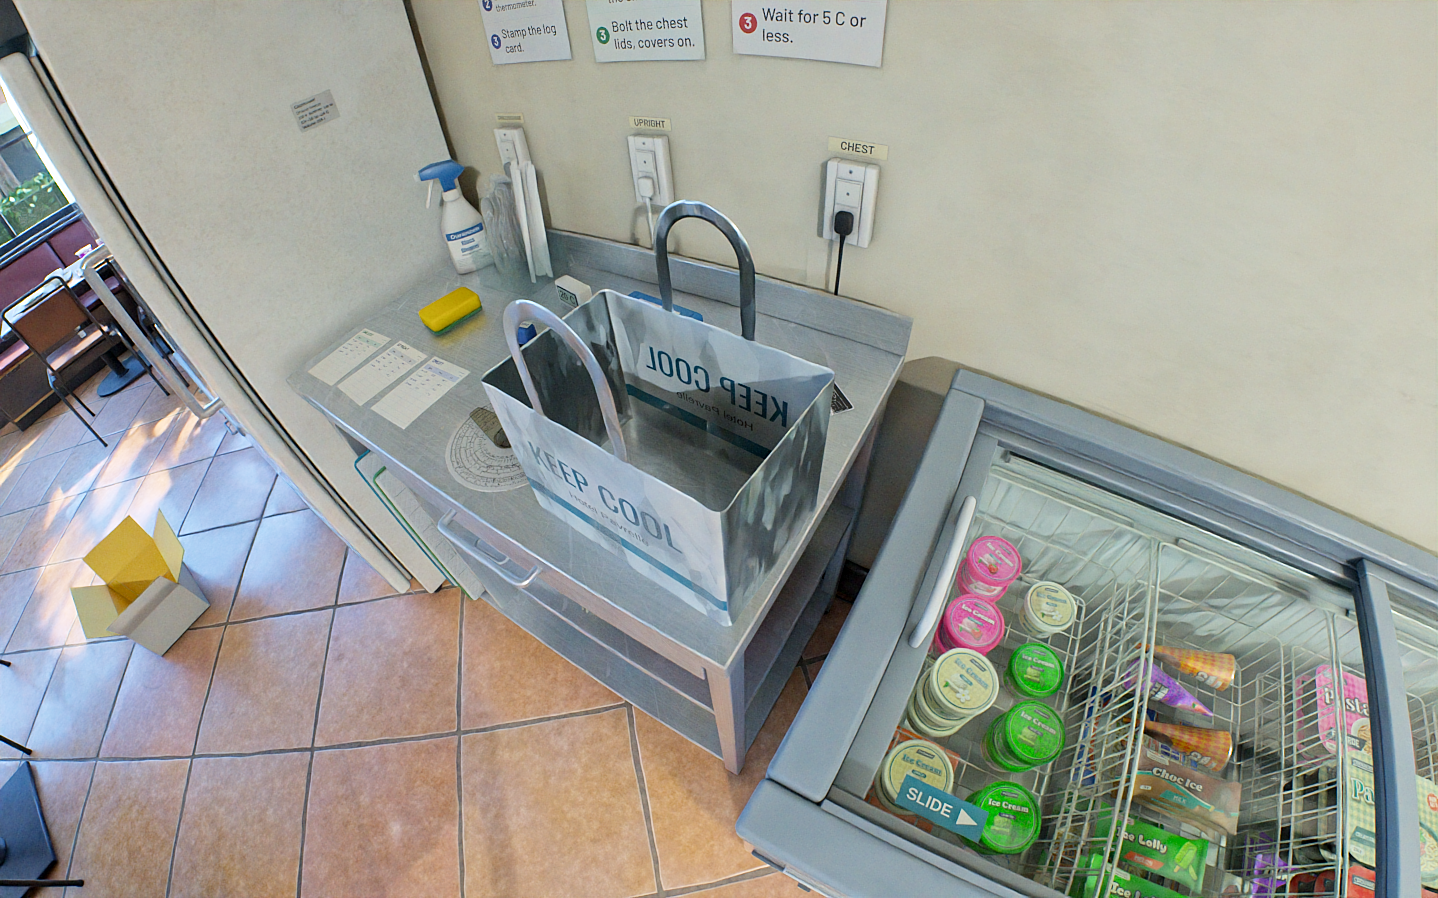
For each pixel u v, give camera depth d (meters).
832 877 0.355
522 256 1.020
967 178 0.614
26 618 1.444
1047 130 0.521
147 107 0.544
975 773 0.839
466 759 1.182
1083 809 0.729
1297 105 0.348
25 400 2.333
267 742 1.193
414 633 1.424
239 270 0.763
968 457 0.680
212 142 0.645
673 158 0.835
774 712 1.230
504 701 1.284
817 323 0.819
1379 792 0.319
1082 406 0.723
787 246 0.838
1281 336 0.488
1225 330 0.530
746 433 0.594
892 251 0.744
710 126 0.760
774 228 0.828
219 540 1.689
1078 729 0.859
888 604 0.514
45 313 1.752
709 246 0.924
